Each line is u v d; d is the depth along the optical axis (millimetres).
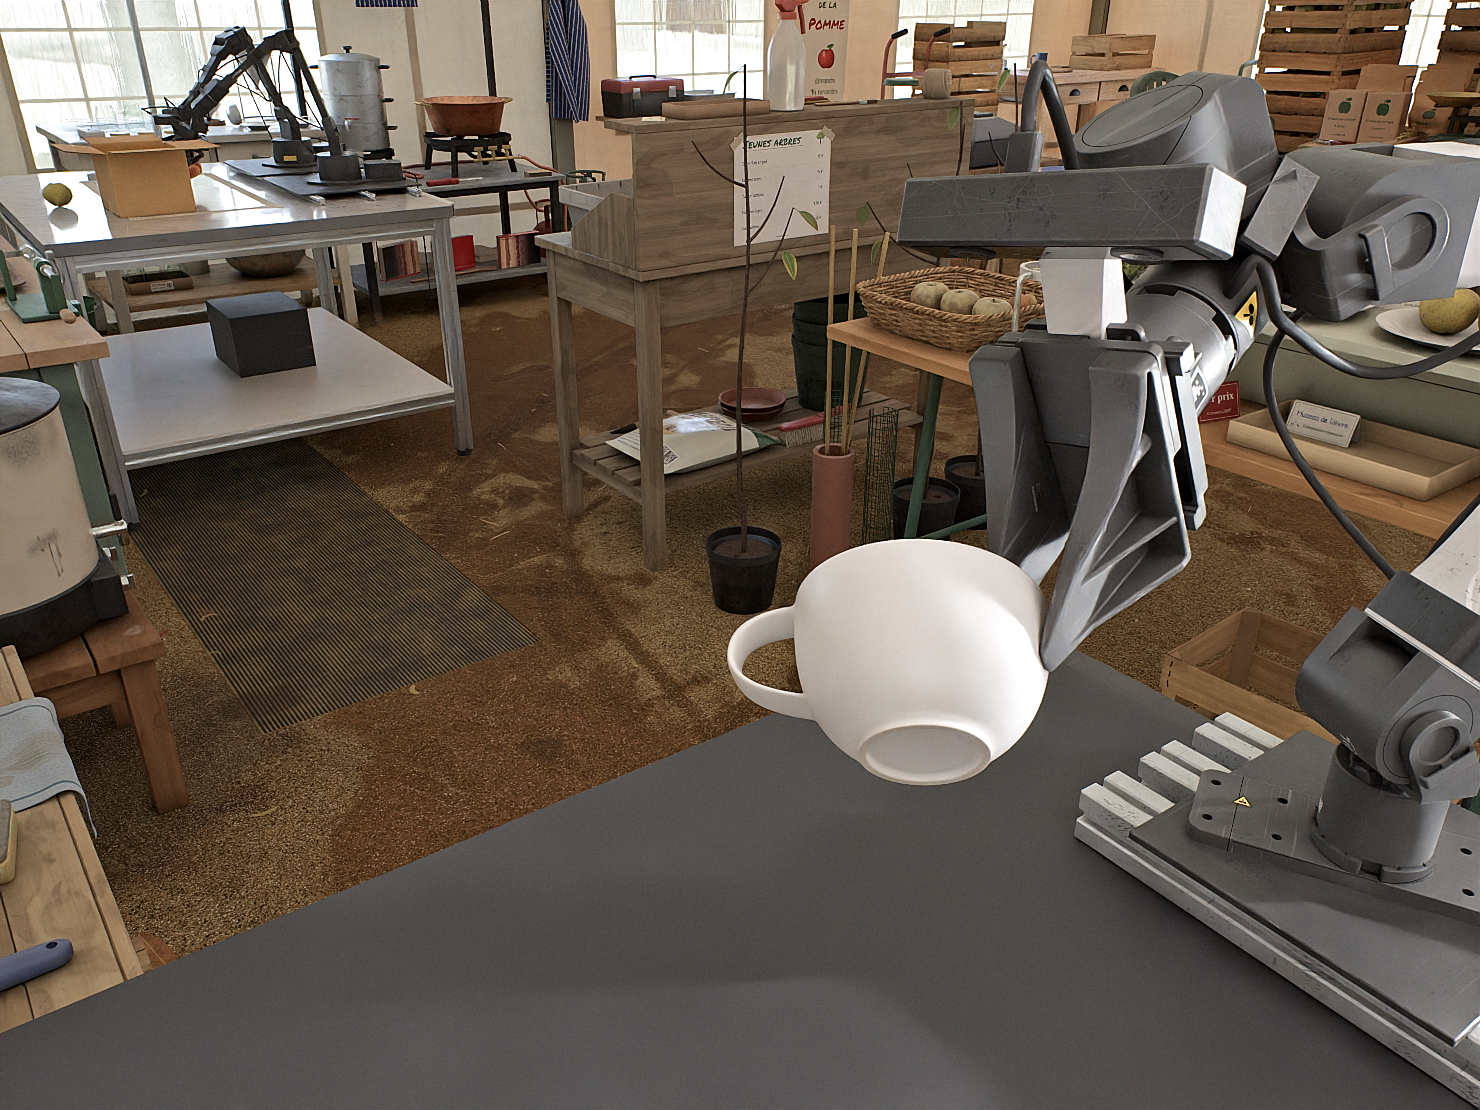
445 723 2466
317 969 700
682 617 2879
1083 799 790
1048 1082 630
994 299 2321
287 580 3058
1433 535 1575
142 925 1945
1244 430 1800
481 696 2559
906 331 2350
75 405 2366
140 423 3430
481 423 4139
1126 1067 639
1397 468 1636
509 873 774
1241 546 3250
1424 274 511
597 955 709
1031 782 863
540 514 3434
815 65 6978
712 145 2712
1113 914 742
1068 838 807
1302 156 534
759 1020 665
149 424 3423
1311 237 495
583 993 683
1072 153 475
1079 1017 669
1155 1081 631
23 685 1566
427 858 787
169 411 3526
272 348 3847
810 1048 648
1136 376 427
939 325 2245
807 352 3488
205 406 3569
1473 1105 621
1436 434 1782
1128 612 2909
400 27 5593
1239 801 754
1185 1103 619
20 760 1413
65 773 1387
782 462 3812
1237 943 716
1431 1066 633
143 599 2958
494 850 794
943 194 452
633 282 2793
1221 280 500
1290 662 2699
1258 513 3452
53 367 2319
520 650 2735
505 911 742
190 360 3995
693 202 2736
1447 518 1570
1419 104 5056
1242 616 2360
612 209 2742
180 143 3427
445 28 5715
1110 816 774
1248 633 2376
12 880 1231
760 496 3559
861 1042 652
